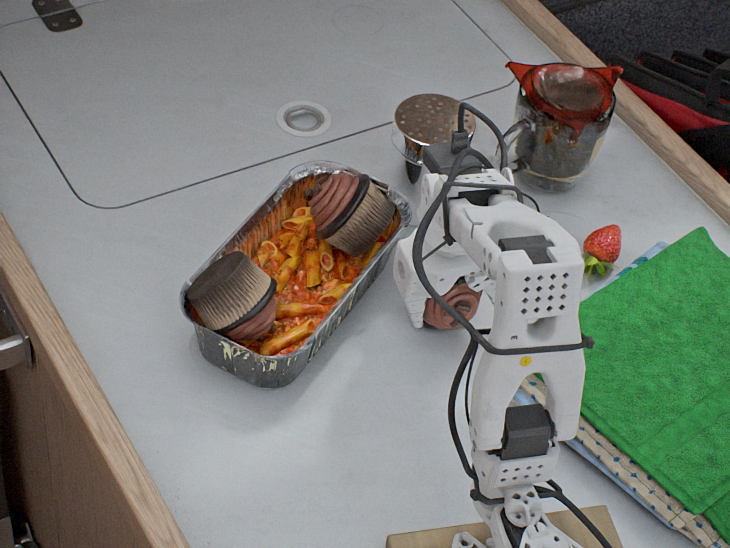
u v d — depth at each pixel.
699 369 1.130
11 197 1.237
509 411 0.934
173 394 1.102
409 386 1.129
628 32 1.607
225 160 1.295
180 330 1.148
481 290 1.165
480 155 1.025
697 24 1.661
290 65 1.399
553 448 0.949
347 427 1.095
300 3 1.472
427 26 1.464
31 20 1.412
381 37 1.444
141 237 1.217
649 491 1.051
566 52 1.430
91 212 1.233
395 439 1.091
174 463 1.057
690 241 1.220
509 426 0.925
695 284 1.197
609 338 1.144
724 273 1.209
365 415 1.105
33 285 1.141
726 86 1.367
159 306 1.164
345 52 1.422
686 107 1.347
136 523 1.006
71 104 1.329
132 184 1.262
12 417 1.355
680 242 1.215
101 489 1.092
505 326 0.879
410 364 1.145
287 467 1.064
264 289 1.080
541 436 0.929
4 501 1.386
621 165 1.339
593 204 1.298
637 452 1.066
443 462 1.080
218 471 1.056
